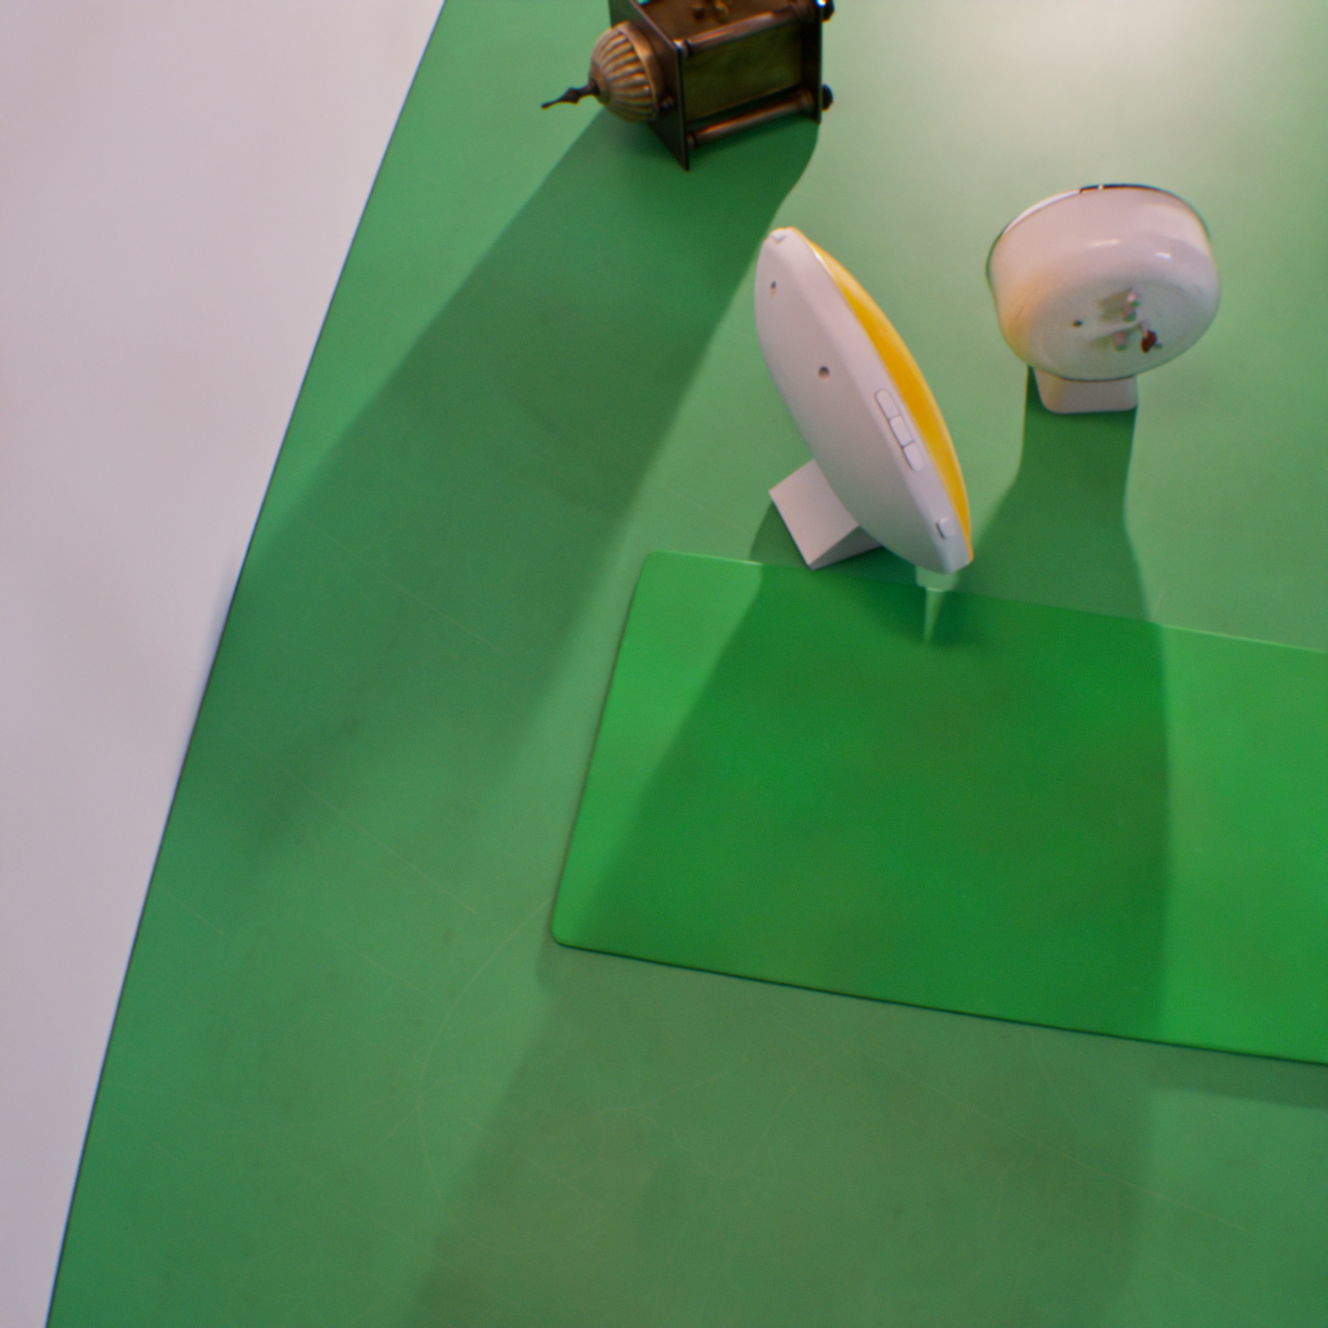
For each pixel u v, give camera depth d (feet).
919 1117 2.116
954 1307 1.983
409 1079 2.183
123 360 2.098
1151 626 2.457
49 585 1.961
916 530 2.185
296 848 2.369
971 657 2.448
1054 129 3.058
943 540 2.191
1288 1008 2.137
